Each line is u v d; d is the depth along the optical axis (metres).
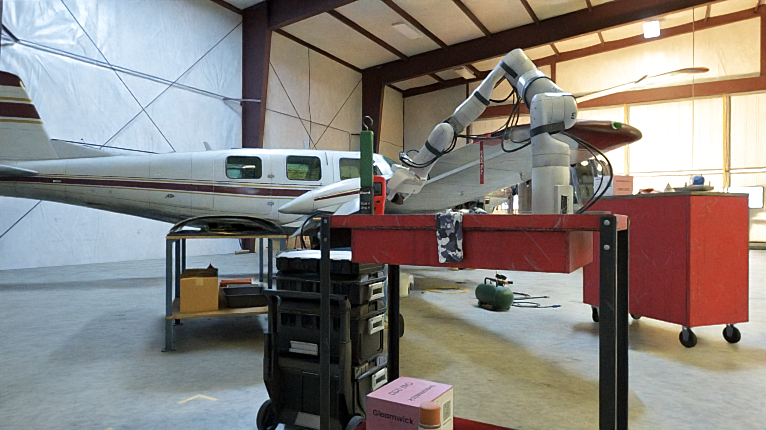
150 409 2.326
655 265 3.680
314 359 2.031
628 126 2.986
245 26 13.468
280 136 14.955
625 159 17.559
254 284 4.880
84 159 6.966
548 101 1.243
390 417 1.580
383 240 1.421
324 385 1.502
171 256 3.381
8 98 6.795
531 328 4.107
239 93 13.542
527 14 15.084
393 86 20.967
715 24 16.205
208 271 3.995
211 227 3.997
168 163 7.080
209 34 12.639
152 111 11.232
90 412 2.287
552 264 1.194
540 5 14.535
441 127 1.707
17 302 5.299
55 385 2.657
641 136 3.075
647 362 3.129
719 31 16.313
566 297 5.780
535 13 15.093
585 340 3.701
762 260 11.411
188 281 3.508
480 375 2.854
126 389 2.598
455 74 20.119
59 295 5.796
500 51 16.192
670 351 3.396
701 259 3.443
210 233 3.546
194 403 2.404
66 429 2.101
